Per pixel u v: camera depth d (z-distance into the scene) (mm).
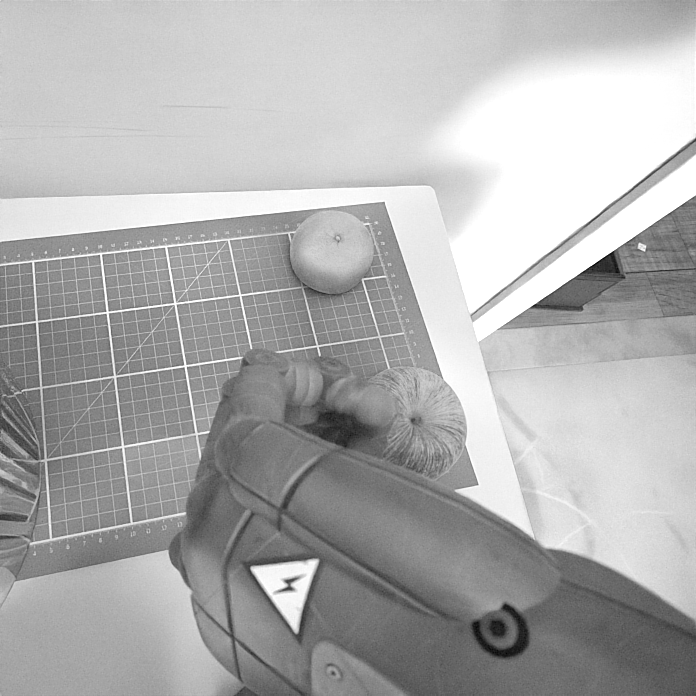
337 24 328
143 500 352
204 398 382
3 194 442
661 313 1349
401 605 95
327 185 483
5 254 406
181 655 325
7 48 318
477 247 635
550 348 1277
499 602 87
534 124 438
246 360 151
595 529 1129
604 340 1302
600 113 435
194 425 374
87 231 424
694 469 1203
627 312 1338
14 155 402
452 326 428
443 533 93
